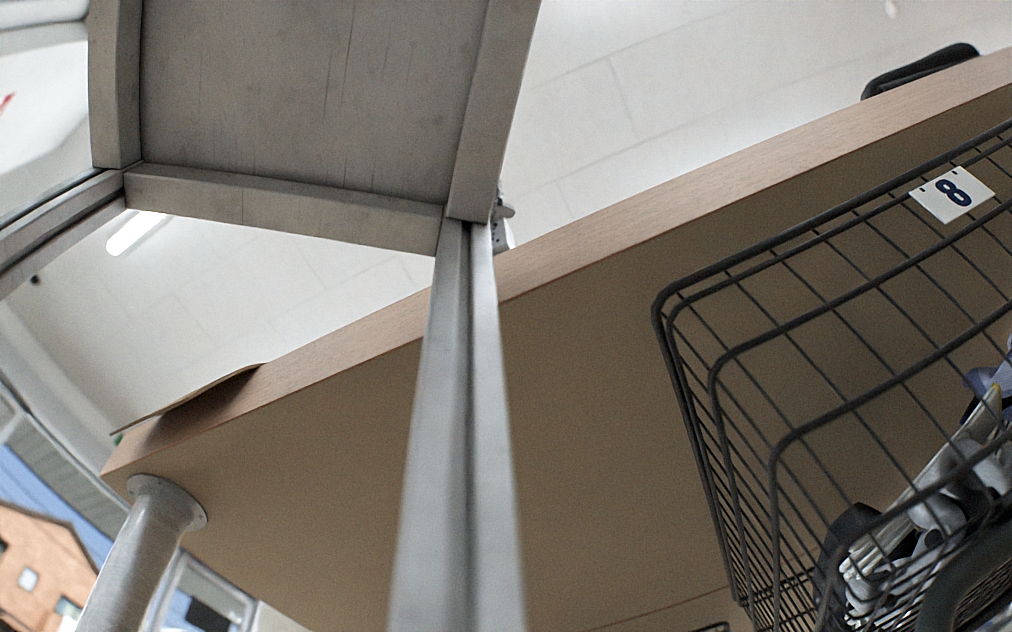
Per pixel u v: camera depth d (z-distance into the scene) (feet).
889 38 6.001
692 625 2.756
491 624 0.406
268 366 1.789
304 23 1.092
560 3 6.089
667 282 1.332
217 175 1.246
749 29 6.188
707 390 1.017
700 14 6.114
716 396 1.019
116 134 1.084
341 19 1.095
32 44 3.260
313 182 1.327
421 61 1.166
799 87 6.632
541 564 2.121
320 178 1.322
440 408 0.655
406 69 1.175
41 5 3.093
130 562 1.465
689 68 6.565
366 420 1.579
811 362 0.867
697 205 1.276
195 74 1.133
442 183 1.347
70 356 9.117
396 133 1.266
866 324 1.442
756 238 1.263
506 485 0.563
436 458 0.577
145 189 1.177
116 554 1.469
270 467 1.712
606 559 2.129
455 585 0.457
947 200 0.869
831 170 1.150
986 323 0.668
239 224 1.254
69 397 9.247
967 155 1.094
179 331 8.820
